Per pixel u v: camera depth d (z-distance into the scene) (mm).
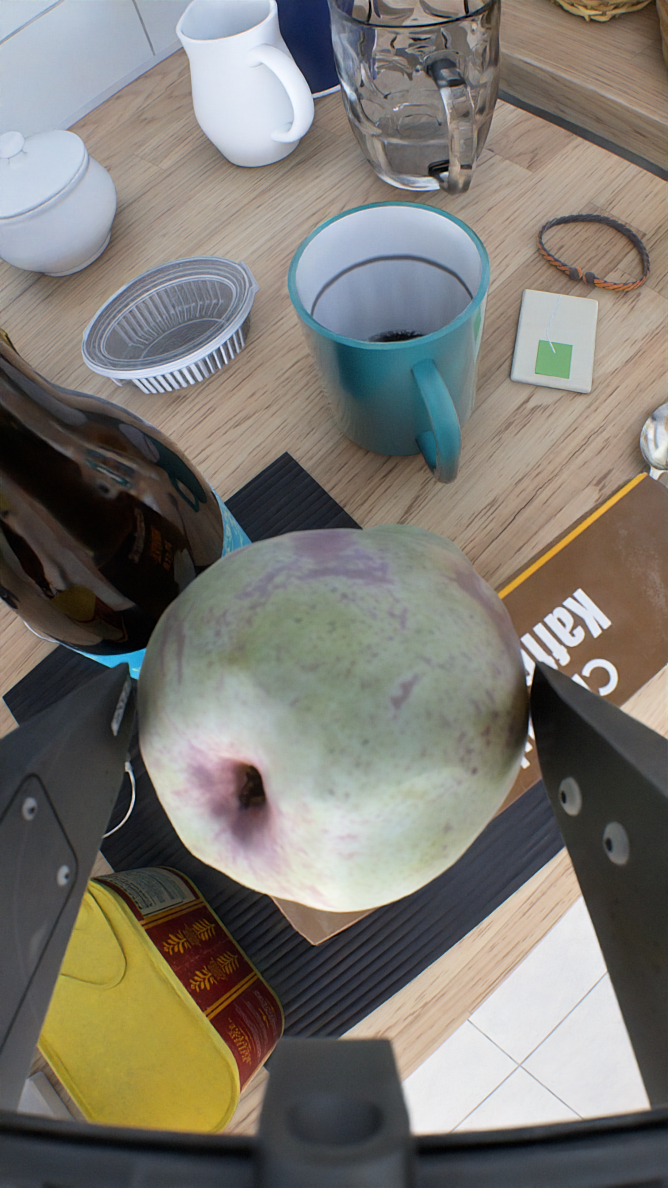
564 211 380
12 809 82
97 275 414
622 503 177
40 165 351
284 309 382
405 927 274
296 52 412
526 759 161
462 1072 1003
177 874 284
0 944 78
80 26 424
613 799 93
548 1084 977
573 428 335
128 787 309
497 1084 989
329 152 421
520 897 274
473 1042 1017
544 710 118
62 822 95
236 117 377
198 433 364
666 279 356
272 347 374
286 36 401
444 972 269
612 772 93
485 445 339
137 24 454
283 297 385
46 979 89
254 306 386
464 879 277
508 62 446
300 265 274
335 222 276
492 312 363
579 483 326
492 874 276
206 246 407
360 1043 53
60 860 95
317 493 340
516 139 405
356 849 101
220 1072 194
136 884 242
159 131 455
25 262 384
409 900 278
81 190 365
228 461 356
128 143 456
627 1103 946
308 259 279
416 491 336
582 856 103
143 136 456
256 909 285
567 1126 52
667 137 406
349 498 340
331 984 271
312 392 362
